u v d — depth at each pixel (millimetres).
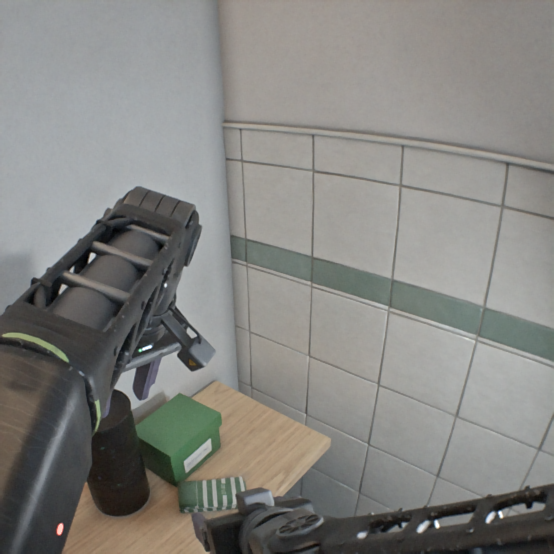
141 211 362
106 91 653
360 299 792
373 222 718
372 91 634
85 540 694
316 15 638
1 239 606
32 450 165
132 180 739
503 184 553
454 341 694
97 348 218
